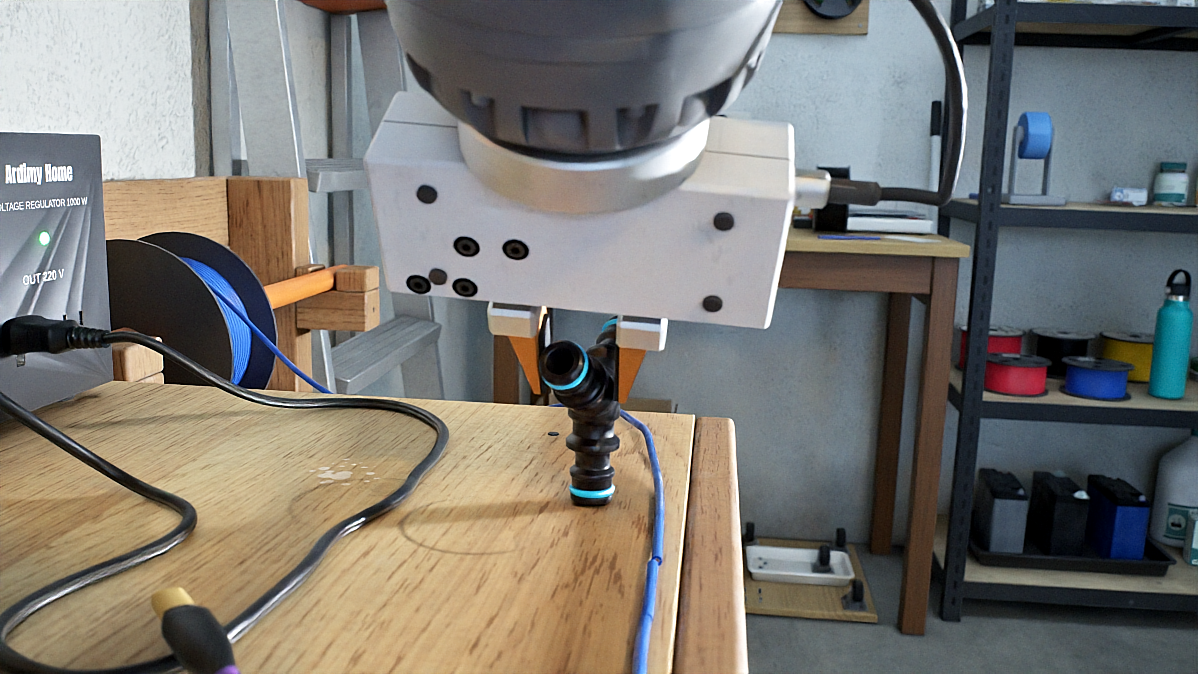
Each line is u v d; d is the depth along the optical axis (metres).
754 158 0.281
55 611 0.275
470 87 0.227
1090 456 2.541
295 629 0.270
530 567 0.316
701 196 0.274
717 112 0.244
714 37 0.217
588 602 0.292
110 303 0.652
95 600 0.283
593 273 0.300
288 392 0.533
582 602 0.292
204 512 0.355
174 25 1.056
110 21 0.943
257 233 0.988
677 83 0.223
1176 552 2.362
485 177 0.268
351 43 1.479
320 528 0.344
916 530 2.103
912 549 2.111
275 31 1.073
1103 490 2.321
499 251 0.299
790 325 2.587
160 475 0.393
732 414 2.646
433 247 0.301
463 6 0.208
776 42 2.473
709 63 0.223
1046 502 2.326
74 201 0.481
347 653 0.258
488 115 0.238
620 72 0.215
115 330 0.642
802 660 2.026
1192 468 2.357
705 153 0.282
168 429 0.457
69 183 0.477
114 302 0.651
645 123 0.232
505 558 0.323
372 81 1.492
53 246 0.467
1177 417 2.072
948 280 2.008
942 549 2.365
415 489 0.386
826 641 2.108
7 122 0.810
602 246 0.292
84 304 0.493
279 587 0.285
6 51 0.803
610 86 0.218
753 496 2.677
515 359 2.156
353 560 0.318
